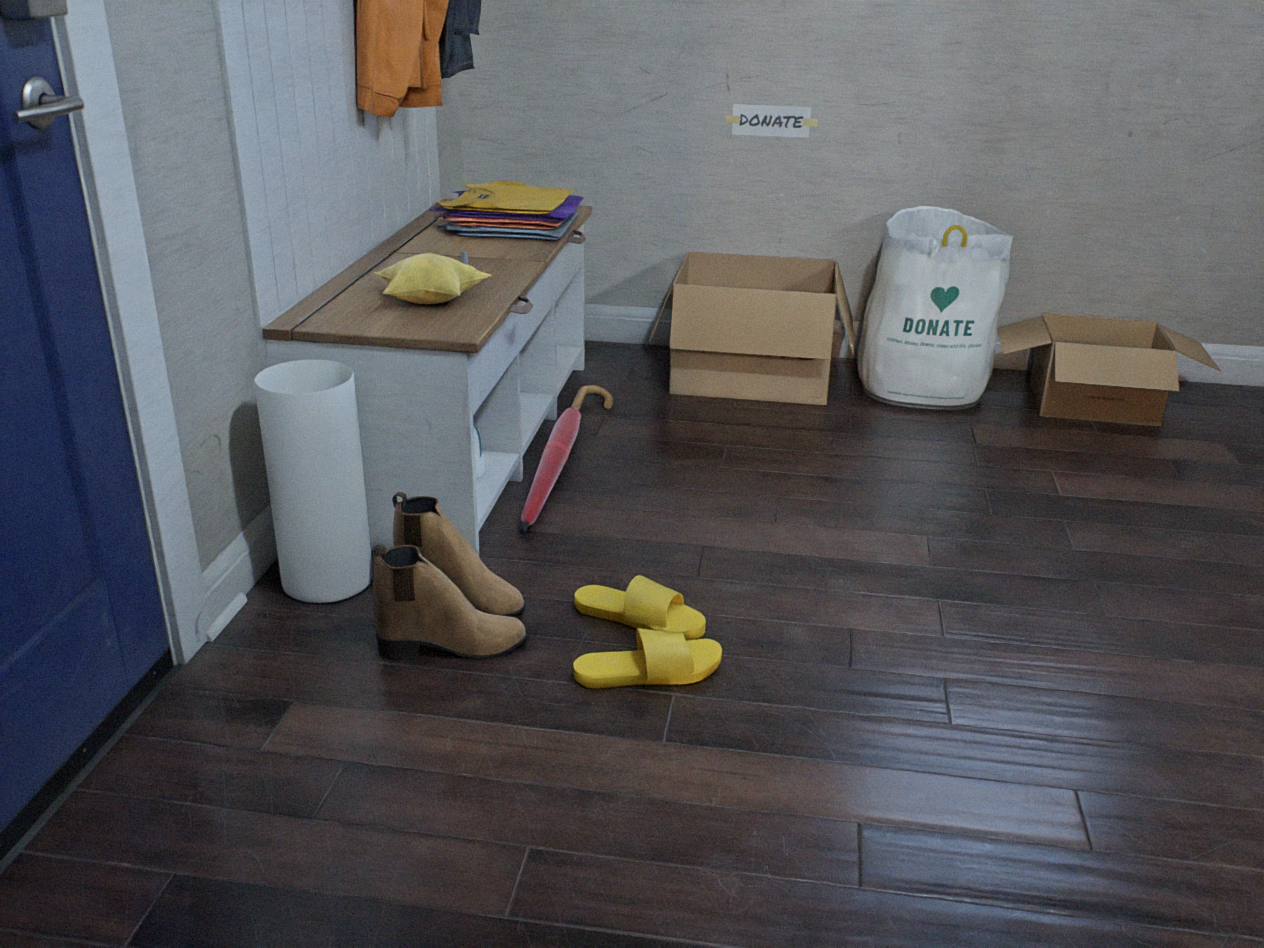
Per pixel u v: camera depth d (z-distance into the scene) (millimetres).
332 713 1865
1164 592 2244
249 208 2077
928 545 2396
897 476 2688
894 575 2285
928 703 1915
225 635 2058
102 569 1741
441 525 2105
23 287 1528
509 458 2576
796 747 1808
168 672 1951
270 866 1566
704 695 1924
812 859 1594
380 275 2332
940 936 1478
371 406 2195
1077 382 2873
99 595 1737
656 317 3440
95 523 1712
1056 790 1729
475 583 2121
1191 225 3109
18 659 1565
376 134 2643
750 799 1700
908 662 2019
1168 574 2306
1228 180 3047
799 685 1954
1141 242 3148
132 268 1722
